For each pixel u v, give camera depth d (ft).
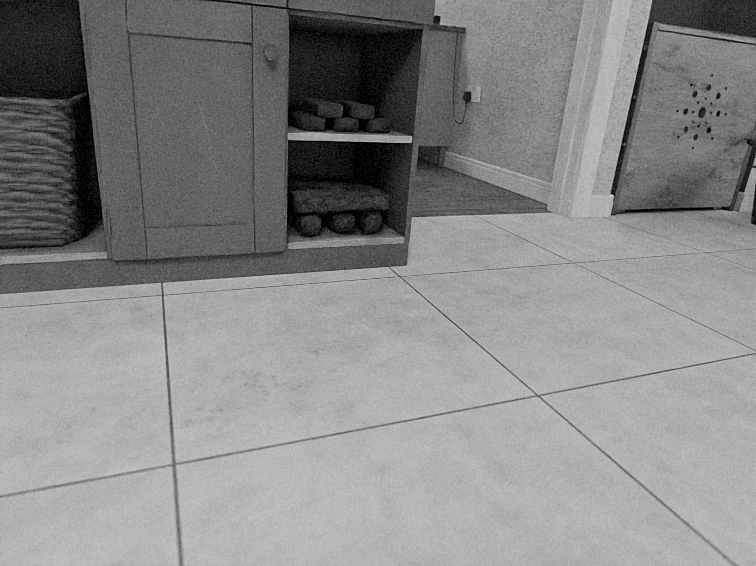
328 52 5.459
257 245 4.357
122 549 1.922
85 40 3.495
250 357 3.264
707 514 2.285
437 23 9.917
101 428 2.542
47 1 4.178
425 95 10.242
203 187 4.060
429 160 11.655
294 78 5.425
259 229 4.316
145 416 2.652
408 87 4.626
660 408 3.045
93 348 3.232
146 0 3.486
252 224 4.284
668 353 3.708
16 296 3.836
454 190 8.728
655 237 6.750
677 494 2.390
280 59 3.922
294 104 5.515
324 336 3.592
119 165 3.771
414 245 5.694
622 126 7.268
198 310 3.832
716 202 8.541
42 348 3.189
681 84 7.407
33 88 4.517
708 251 6.302
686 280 5.233
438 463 2.479
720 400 3.170
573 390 3.165
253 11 3.744
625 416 2.945
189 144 3.916
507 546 2.057
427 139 10.583
